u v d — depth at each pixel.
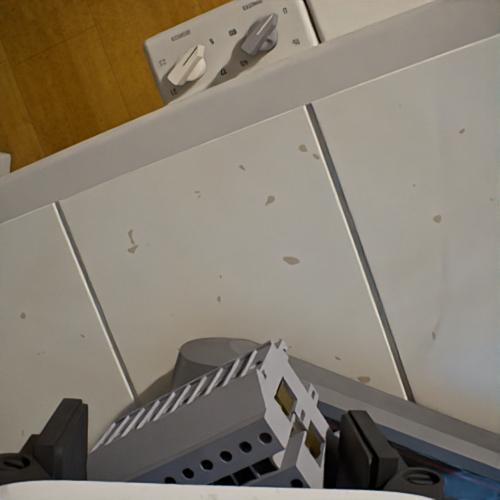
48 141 1.275
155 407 0.213
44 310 0.380
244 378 0.185
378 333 0.335
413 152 0.310
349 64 0.309
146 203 0.350
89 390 0.385
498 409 0.328
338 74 0.311
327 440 0.203
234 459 0.177
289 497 0.131
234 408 0.182
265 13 0.504
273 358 0.199
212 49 0.520
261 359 0.195
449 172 0.308
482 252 0.313
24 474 0.150
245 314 0.350
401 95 0.306
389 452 0.170
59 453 0.164
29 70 1.251
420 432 0.305
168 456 0.186
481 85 0.296
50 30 1.222
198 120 0.333
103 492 0.128
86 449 0.200
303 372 0.325
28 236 0.372
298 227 0.333
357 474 0.180
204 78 0.527
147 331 0.367
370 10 0.484
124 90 1.213
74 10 1.202
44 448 0.162
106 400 0.384
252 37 0.490
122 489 0.131
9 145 1.298
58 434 0.169
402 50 0.302
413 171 0.312
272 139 0.326
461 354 0.326
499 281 0.314
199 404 0.189
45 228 0.368
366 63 0.307
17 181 0.366
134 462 0.191
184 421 0.189
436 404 0.335
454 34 0.294
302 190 0.328
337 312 0.337
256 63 0.514
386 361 0.337
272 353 0.200
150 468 0.185
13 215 0.372
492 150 0.301
